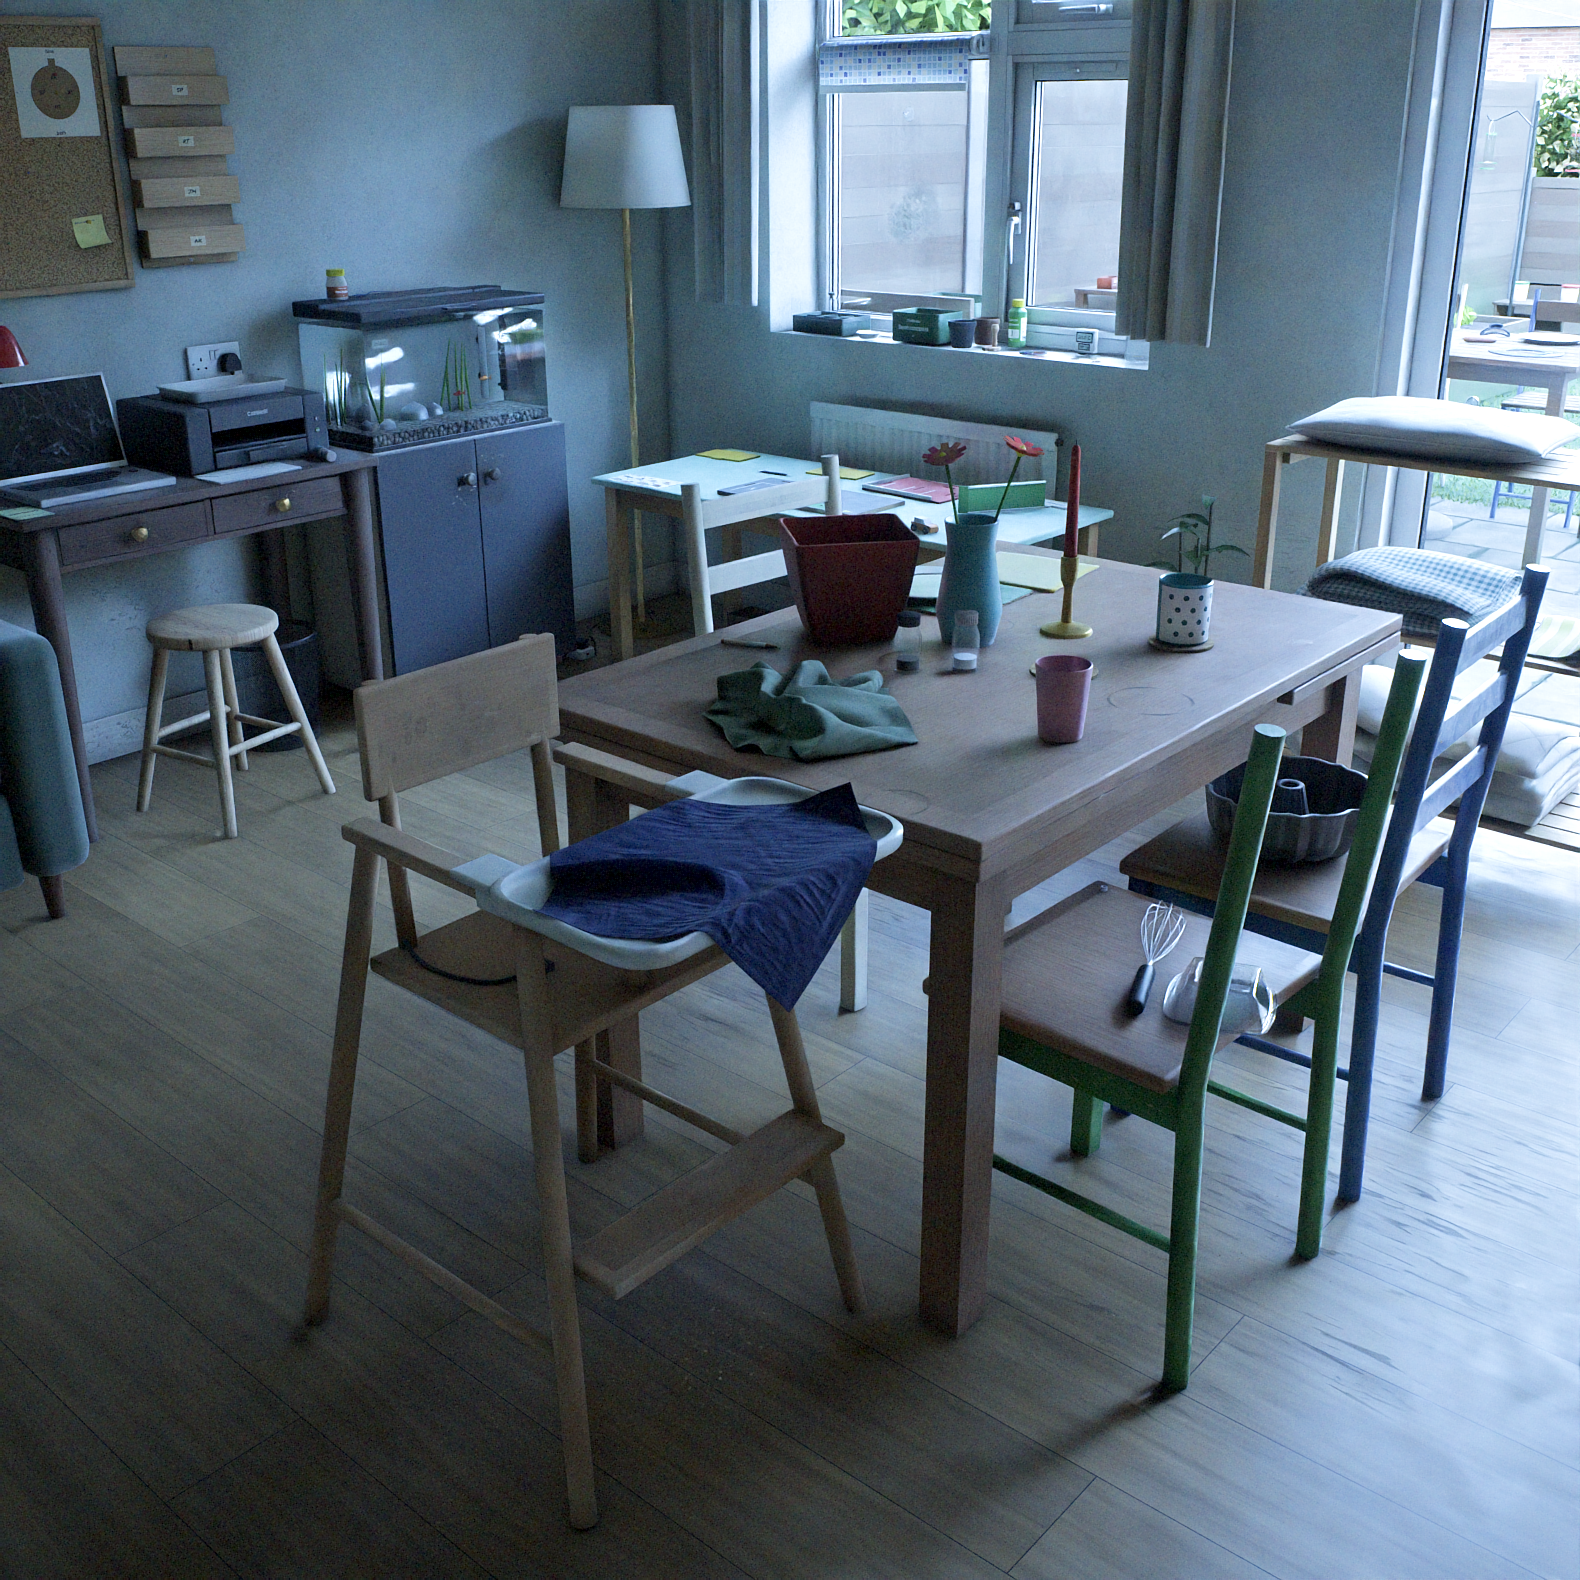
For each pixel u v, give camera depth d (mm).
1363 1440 2014
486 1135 2644
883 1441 2024
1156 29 3833
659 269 5242
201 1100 2740
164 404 3856
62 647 3553
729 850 1846
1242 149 3913
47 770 3220
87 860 3636
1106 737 2170
